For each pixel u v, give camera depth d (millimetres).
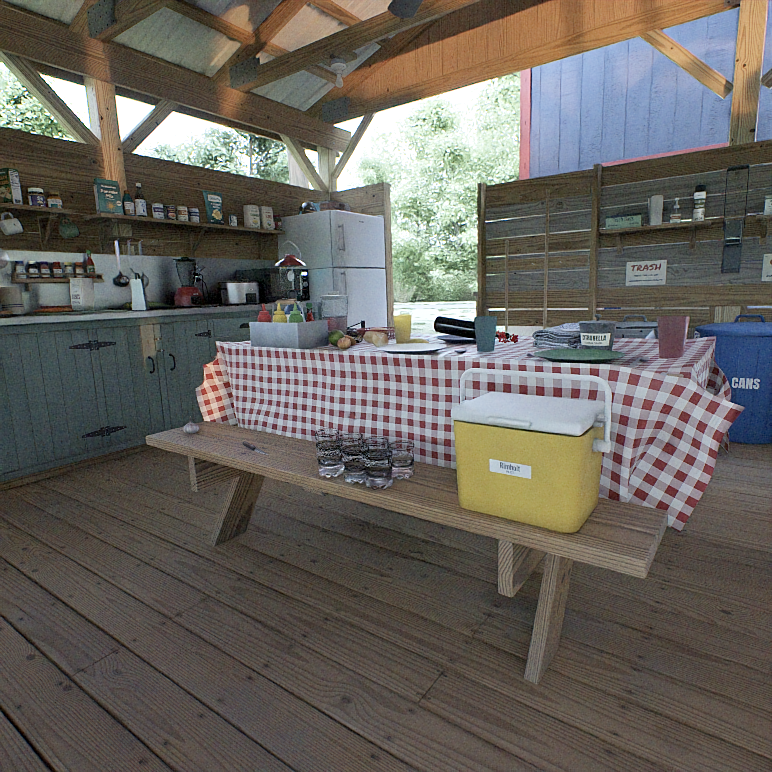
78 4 3515
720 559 1834
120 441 3177
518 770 1062
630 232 3695
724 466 2744
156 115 3840
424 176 44249
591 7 3770
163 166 3885
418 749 1117
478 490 1237
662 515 1207
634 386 1318
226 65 4390
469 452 1231
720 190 3400
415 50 4632
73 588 1792
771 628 1466
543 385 1478
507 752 1104
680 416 1288
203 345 3600
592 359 1426
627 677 1301
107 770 1096
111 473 2968
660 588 1672
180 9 3744
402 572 1817
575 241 3979
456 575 1786
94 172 3498
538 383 1485
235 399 2277
